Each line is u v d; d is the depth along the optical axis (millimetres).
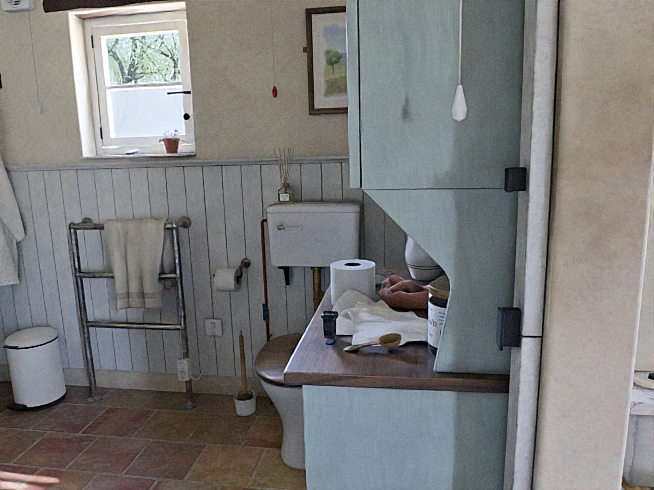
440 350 852
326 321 978
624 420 687
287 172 2279
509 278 812
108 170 2497
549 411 700
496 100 763
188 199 2463
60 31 2411
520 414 728
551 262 668
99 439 2253
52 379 2547
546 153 655
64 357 2749
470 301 828
